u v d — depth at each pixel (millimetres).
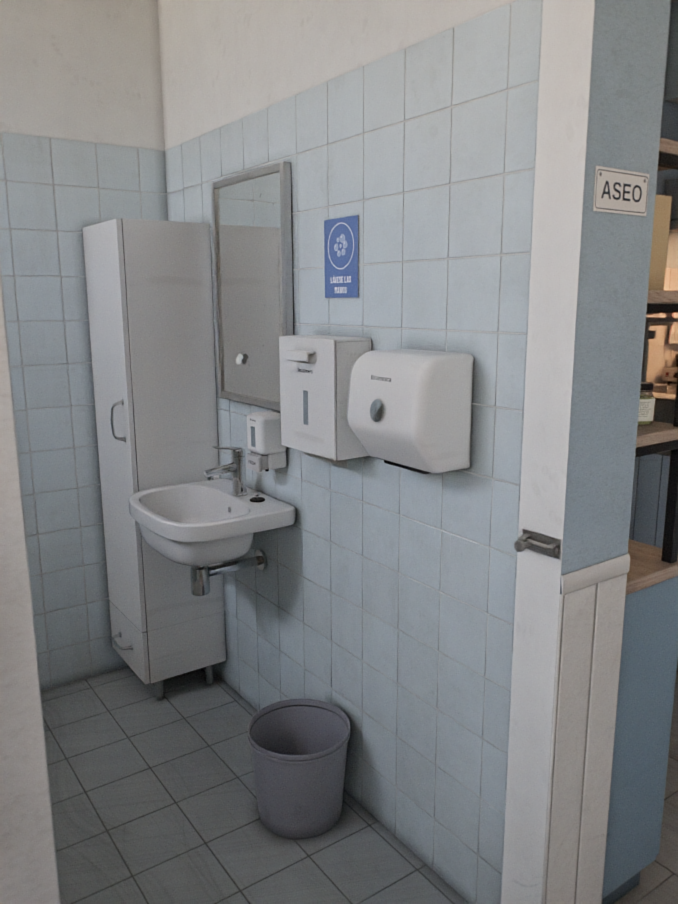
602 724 1481
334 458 1842
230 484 2521
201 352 2556
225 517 2406
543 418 1318
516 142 1411
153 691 2792
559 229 1242
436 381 1498
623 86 1211
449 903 1804
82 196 2594
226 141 2340
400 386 1528
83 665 2877
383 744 2023
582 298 1238
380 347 1826
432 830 1888
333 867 1920
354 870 1910
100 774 2303
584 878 1538
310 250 2027
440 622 1764
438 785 1845
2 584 718
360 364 1650
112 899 1821
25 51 2424
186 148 2580
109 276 2433
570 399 1265
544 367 1302
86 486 2771
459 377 1533
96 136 2593
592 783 1496
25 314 2550
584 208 1204
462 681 1725
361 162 1801
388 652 1953
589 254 1230
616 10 1171
